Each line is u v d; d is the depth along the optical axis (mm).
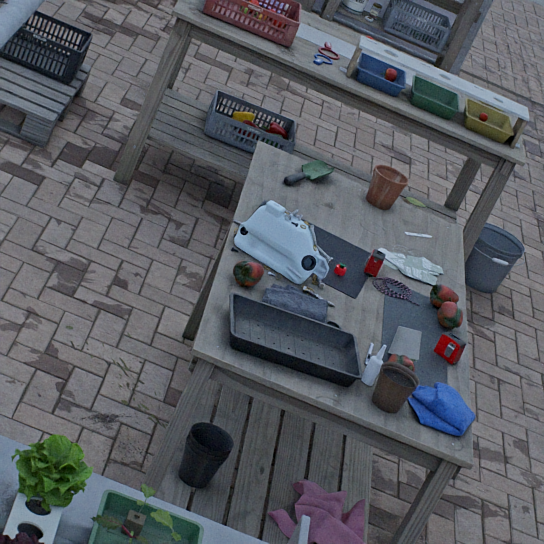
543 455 5898
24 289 5408
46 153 6467
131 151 6432
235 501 4341
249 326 4083
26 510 2811
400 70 6485
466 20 9389
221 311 4097
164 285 5859
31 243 5721
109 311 5514
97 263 5802
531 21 12393
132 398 5072
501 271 7008
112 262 5850
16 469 2845
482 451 5728
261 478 4497
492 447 5787
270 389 3940
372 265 4670
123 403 5020
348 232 4921
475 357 6426
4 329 5124
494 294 7098
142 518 3010
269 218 4414
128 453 4787
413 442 3915
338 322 4324
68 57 6791
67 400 4912
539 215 8322
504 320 6882
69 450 2902
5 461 3058
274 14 6238
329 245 4764
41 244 5746
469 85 6355
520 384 6375
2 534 2612
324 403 3893
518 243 7123
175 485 4290
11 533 2737
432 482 3989
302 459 4680
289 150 6723
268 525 4303
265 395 3949
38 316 5292
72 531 2951
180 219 6435
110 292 5639
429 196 7887
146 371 5255
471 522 5254
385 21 9545
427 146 8579
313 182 5177
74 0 8320
